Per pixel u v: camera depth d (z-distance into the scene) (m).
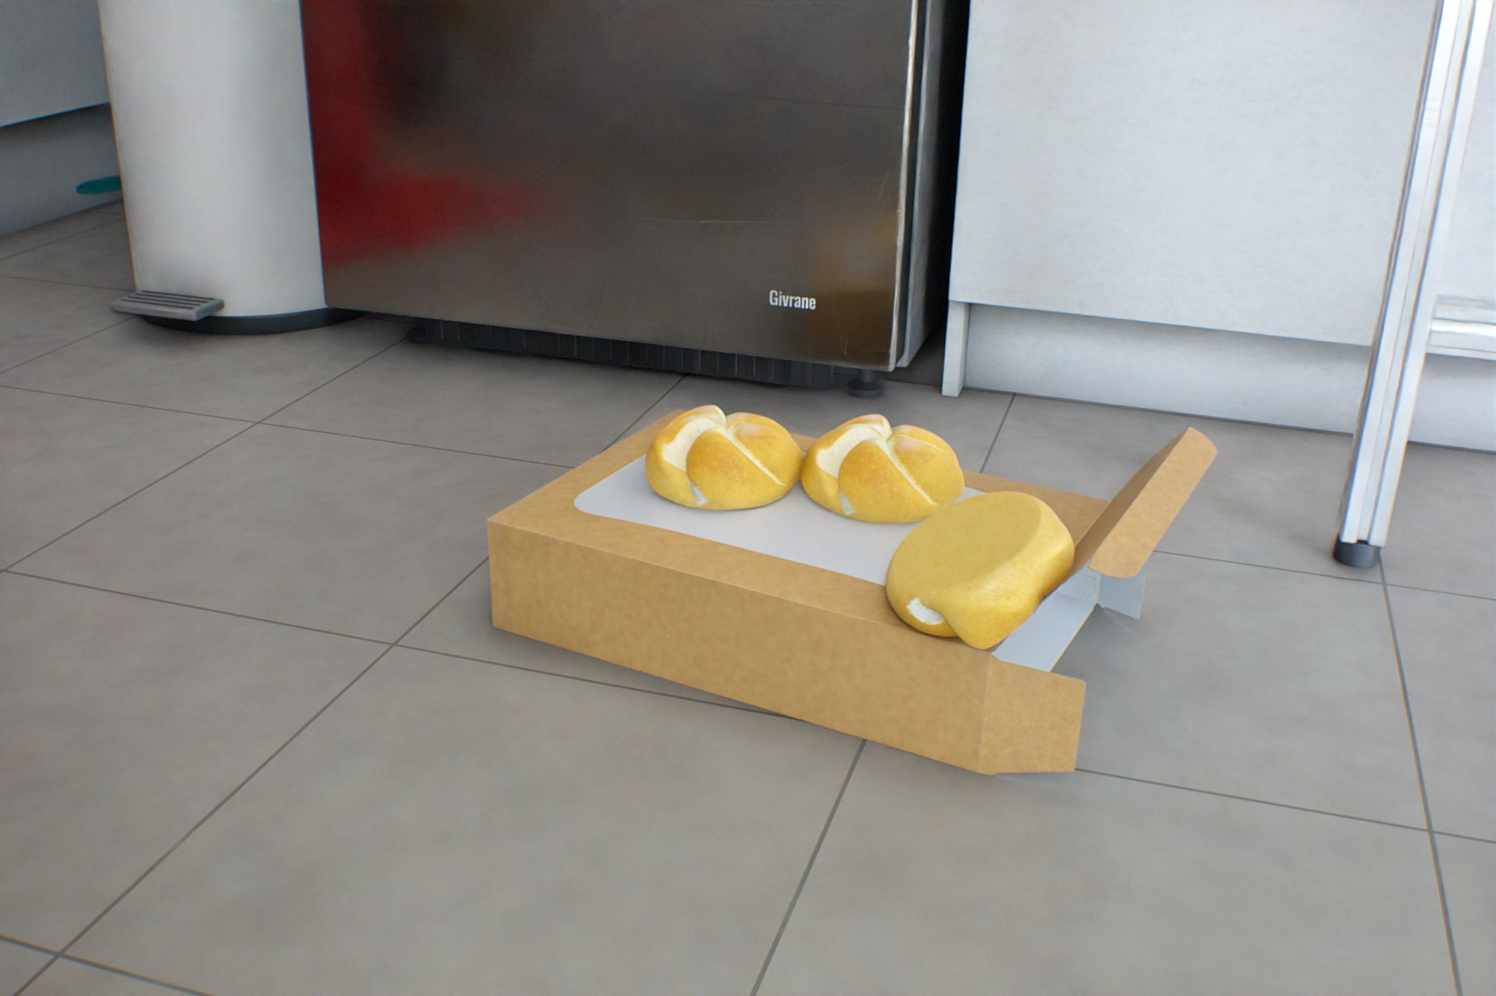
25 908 0.745
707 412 1.043
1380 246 1.301
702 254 1.369
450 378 1.506
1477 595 1.110
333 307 1.656
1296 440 1.402
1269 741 0.918
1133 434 1.405
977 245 1.408
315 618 1.035
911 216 1.343
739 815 0.836
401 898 0.762
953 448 1.361
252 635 1.011
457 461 1.305
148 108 1.537
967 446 1.366
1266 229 1.325
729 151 1.324
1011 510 0.862
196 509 1.199
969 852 0.810
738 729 0.919
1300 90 1.272
